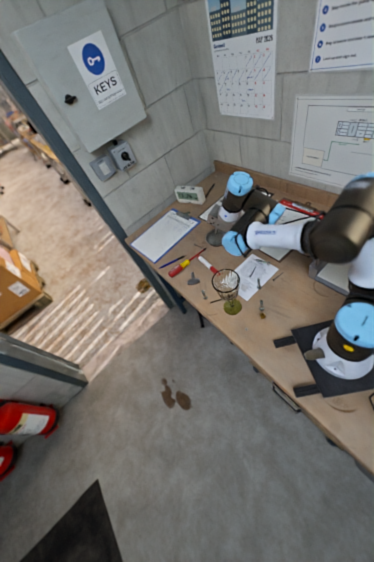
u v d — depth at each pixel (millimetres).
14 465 1443
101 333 1998
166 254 1063
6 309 2201
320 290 750
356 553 972
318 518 1052
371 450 508
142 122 1041
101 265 2554
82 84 787
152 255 1081
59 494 1388
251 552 1050
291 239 426
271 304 771
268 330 722
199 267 959
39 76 733
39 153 4931
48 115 831
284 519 1077
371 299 479
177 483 1254
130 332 1912
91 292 2342
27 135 4016
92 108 836
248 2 729
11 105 5848
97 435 1514
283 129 904
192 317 1834
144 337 1851
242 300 811
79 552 1215
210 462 1265
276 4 681
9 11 676
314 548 1009
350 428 537
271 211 554
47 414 1460
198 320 1803
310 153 881
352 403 561
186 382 1550
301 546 1021
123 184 1133
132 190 1179
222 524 1122
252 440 1268
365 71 631
